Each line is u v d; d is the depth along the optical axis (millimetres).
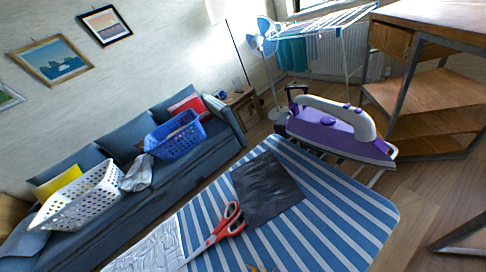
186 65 1925
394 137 1021
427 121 1021
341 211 306
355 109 323
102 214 1248
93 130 1663
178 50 1817
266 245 309
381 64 1559
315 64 2199
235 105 1846
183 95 1802
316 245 281
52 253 1130
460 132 904
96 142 1566
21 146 1420
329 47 1888
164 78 1846
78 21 1328
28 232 1195
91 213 1193
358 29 1540
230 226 355
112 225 1261
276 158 461
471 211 820
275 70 2752
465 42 466
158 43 1688
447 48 646
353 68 1804
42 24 1234
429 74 1041
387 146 325
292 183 385
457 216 825
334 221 298
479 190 868
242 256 309
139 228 1410
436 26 546
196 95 1803
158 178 1353
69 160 1467
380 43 883
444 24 526
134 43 1580
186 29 1782
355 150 364
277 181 403
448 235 643
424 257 764
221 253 327
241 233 342
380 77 1712
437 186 946
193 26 1809
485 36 417
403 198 962
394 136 1026
